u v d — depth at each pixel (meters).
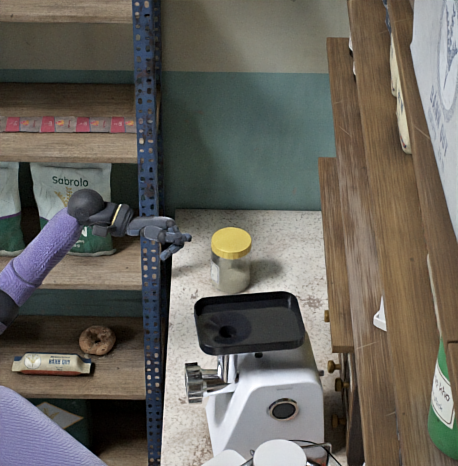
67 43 3.037
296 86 3.105
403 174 1.843
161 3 2.971
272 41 3.029
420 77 1.478
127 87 3.082
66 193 3.066
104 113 3.002
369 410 1.903
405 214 1.776
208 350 2.496
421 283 1.672
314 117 3.159
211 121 3.168
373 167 1.854
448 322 1.209
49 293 3.516
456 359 1.174
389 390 1.933
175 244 2.606
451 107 1.310
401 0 1.645
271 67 3.073
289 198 3.311
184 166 3.252
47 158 2.883
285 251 3.205
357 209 2.250
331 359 2.930
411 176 1.840
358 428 2.629
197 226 3.272
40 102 3.032
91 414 3.615
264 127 3.178
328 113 3.151
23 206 3.334
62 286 3.114
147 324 3.531
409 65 1.534
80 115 2.995
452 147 1.305
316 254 3.198
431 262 1.290
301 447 2.372
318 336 2.984
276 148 3.216
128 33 3.019
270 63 3.066
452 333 1.199
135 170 3.261
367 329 2.030
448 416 1.422
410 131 1.448
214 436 2.711
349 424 2.648
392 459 1.835
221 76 3.089
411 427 1.489
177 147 3.217
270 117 3.160
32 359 3.359
